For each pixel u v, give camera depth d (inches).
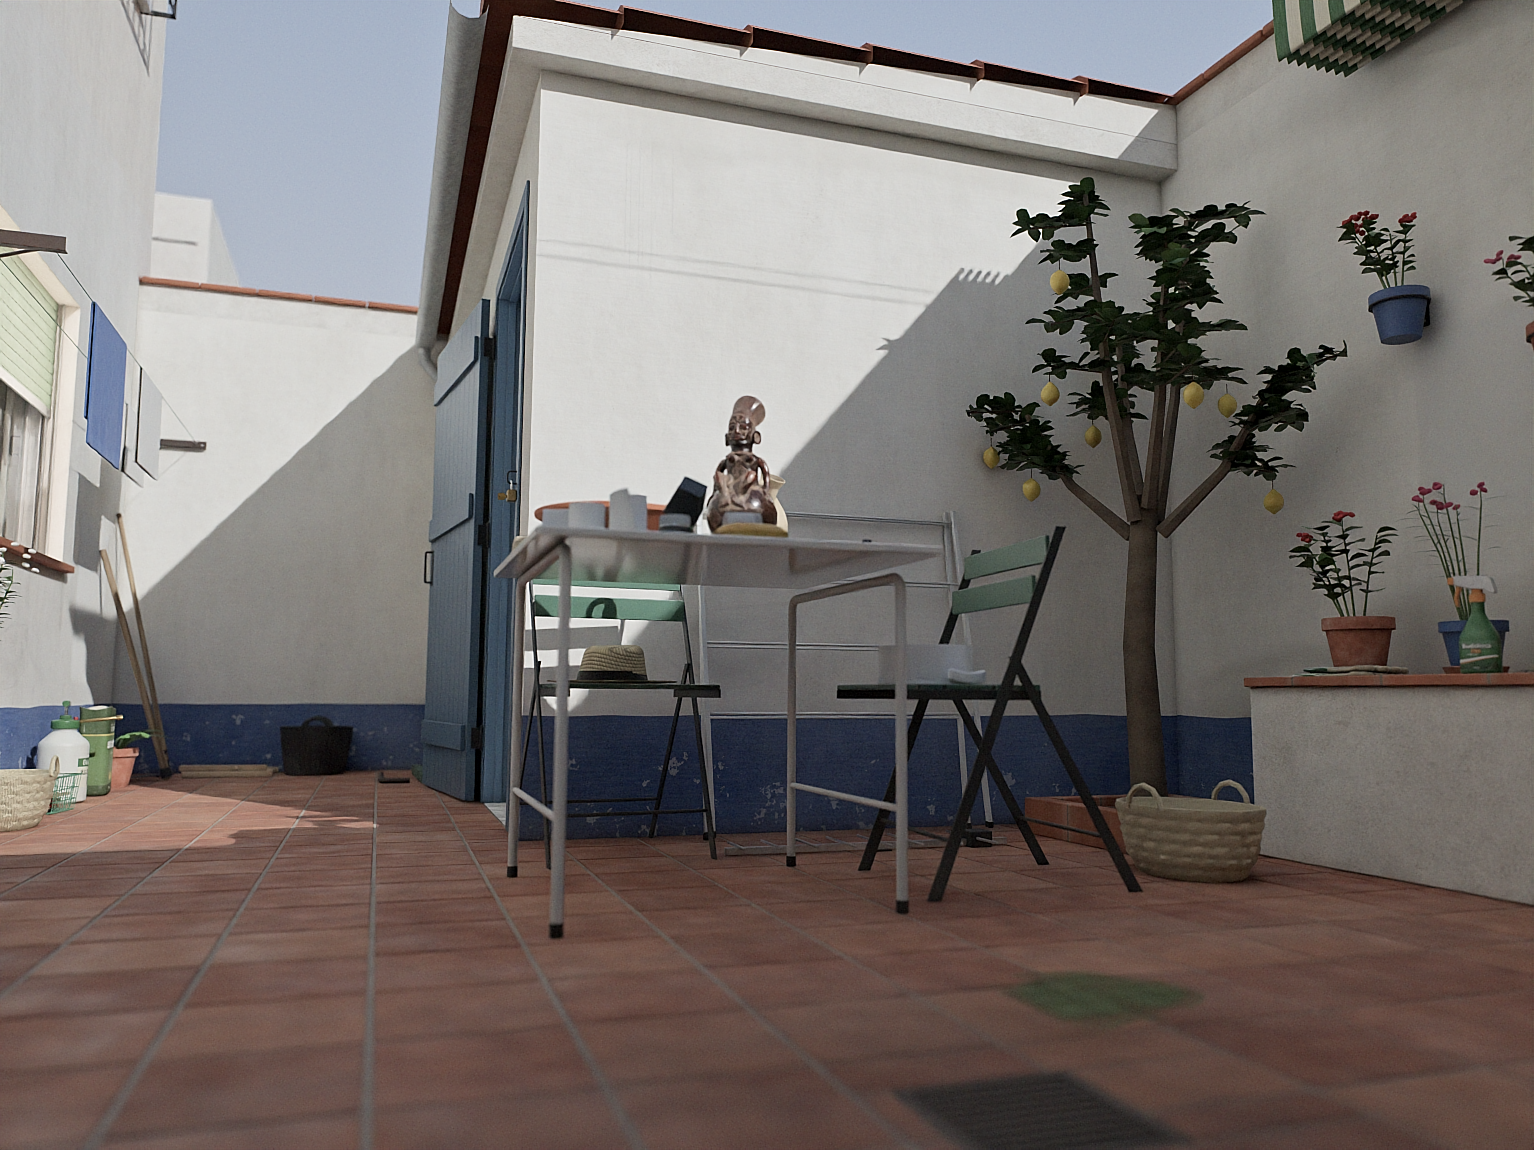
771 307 146.33
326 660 245.41
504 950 74.54
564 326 137.26
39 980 66.09
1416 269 125.79
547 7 139.43
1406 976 69.07
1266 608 145.10
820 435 146.83
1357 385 132.84
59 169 180.83
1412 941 79.04
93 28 197.10
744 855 119.34
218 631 239.10
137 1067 51.22
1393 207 129.03
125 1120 44.64
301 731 228.63
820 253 149.35
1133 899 94.78
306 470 247.80
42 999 62.05
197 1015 59.16
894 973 69.05
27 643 174.64
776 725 141.09
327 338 251.87
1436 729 101.85
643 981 66.74
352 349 253.37
